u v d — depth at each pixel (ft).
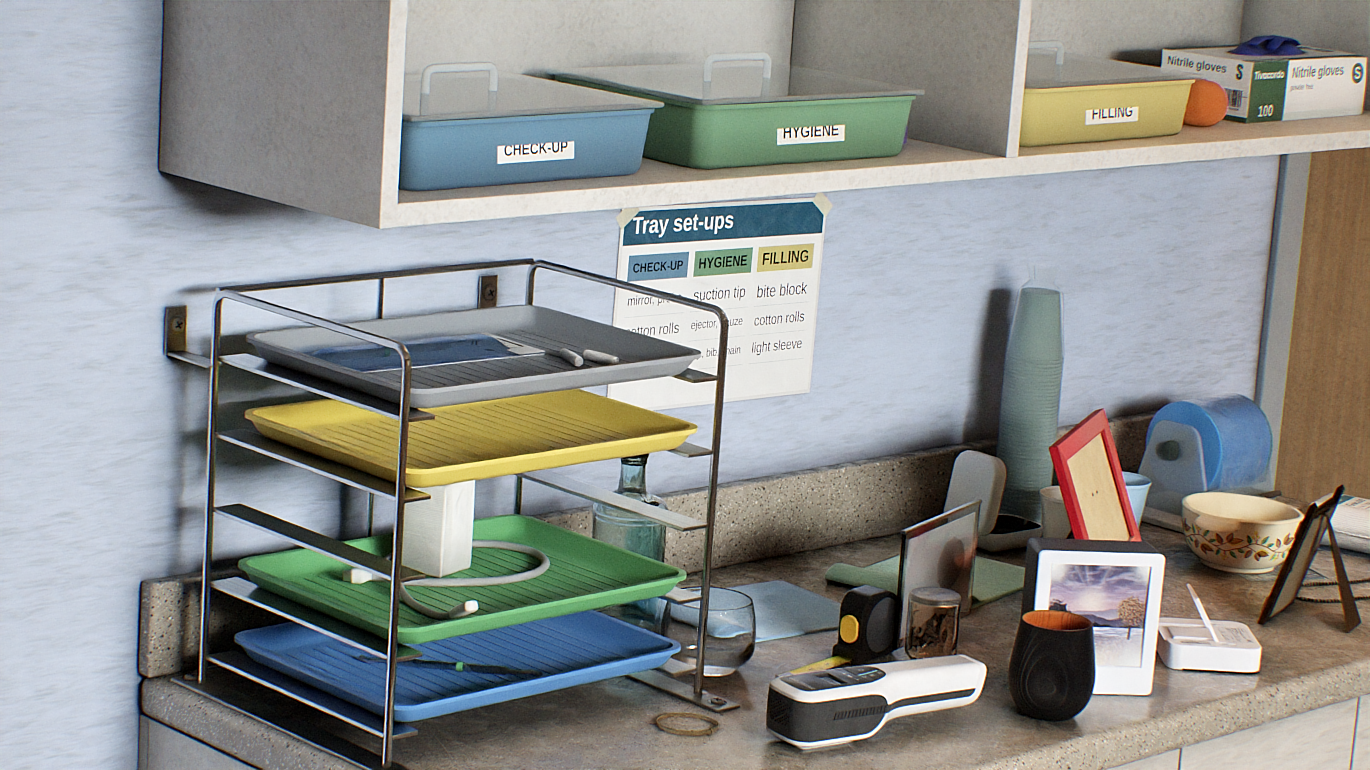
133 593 9.568
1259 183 13.151
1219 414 12.306
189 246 9.456
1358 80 12.183
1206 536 11.608
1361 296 17.151
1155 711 9.952
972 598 11.068
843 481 11.604
